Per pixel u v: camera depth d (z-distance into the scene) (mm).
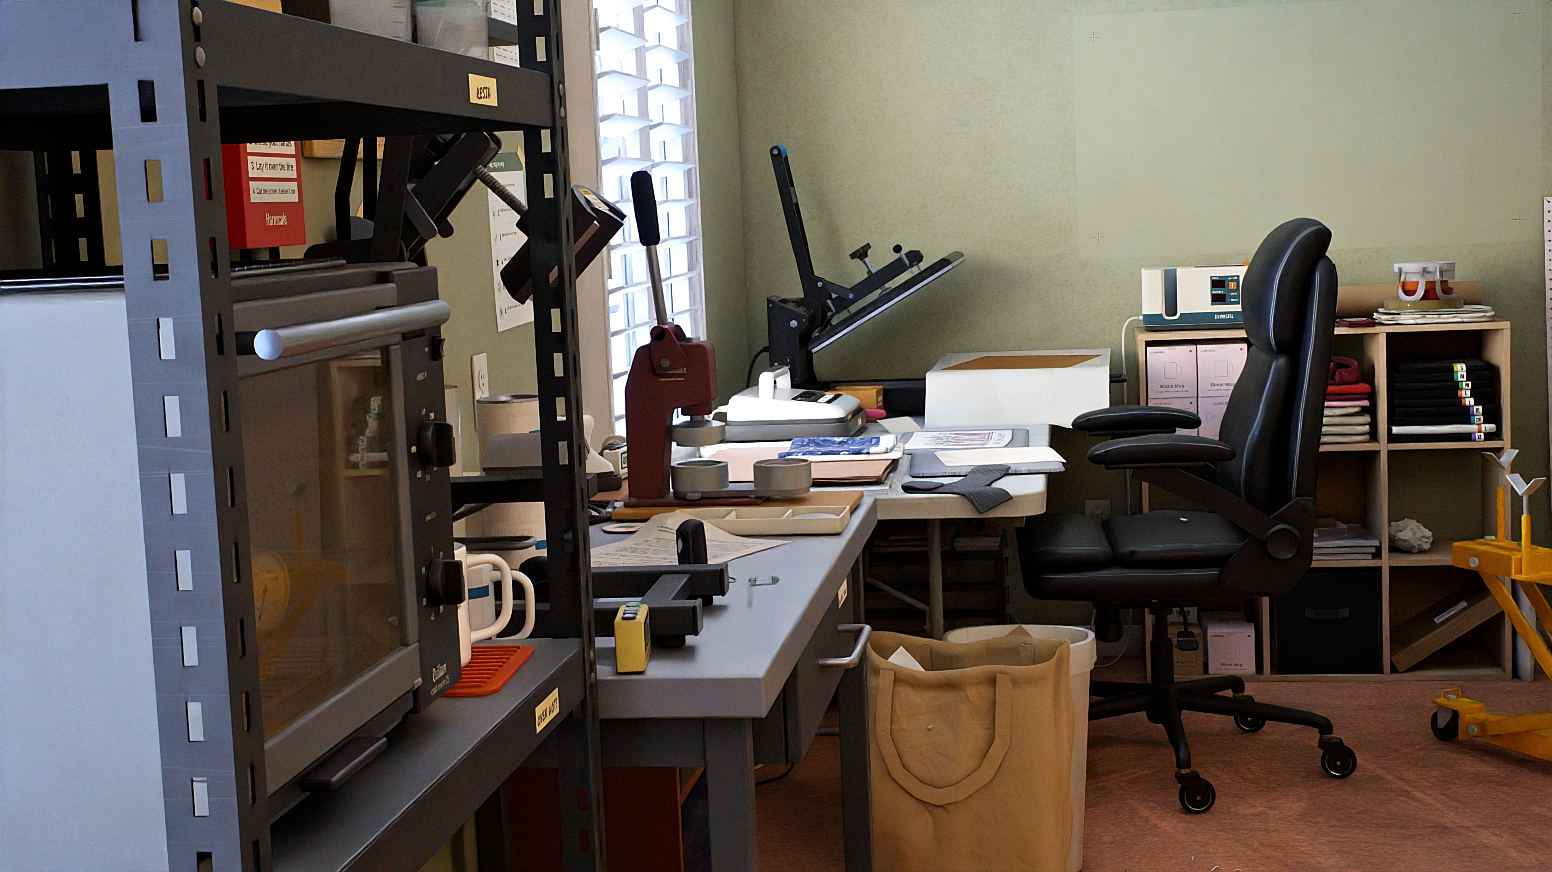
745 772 1816
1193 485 4210
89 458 1078
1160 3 5496
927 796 3641
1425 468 5538
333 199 2538
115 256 1957
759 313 5741
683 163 4424
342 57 1206
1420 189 5458
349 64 1217
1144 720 4999
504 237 3296
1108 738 4849
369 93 1250
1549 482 5498
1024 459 4170
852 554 2513
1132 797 4373
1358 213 5487
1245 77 5487
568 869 1805
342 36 1207
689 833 3365
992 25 5563
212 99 1015
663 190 4586
